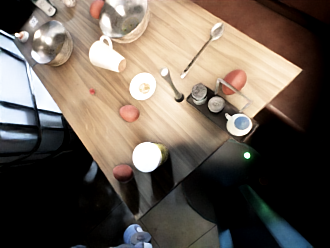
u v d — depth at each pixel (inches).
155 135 19.98
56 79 27.08
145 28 20.87
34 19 31.07
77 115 24.57
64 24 28.04
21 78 39.86
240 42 17.94
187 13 20.50
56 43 27.35
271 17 26.86
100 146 22.49
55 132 42.77
